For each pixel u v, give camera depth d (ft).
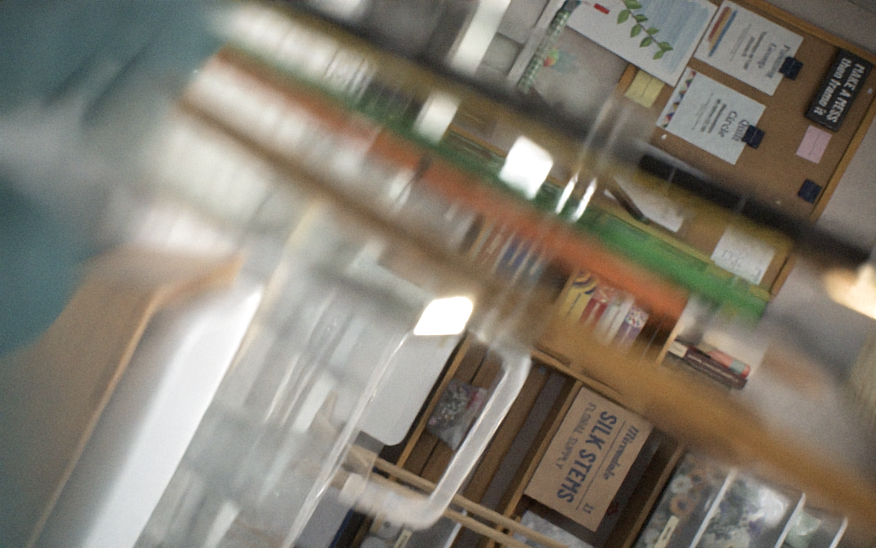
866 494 1.012
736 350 1.184
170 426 1.448
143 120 1.282
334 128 1.197
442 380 13.222
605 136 1.051
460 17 2.490
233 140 1.093
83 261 0.318
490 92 1.066
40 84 0.281
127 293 1.160
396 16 2.079
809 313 0.981
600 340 1.044
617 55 14.325
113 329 1.165
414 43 1.081
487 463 13.998
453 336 13.204
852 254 1.021
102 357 1.169
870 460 13.780
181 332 1.173
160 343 1.178
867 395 0.969
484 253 13.330
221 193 1.801
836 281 1.128
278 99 1.202
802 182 14.018
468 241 14.287
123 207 1.375
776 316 0.978
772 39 14.158
